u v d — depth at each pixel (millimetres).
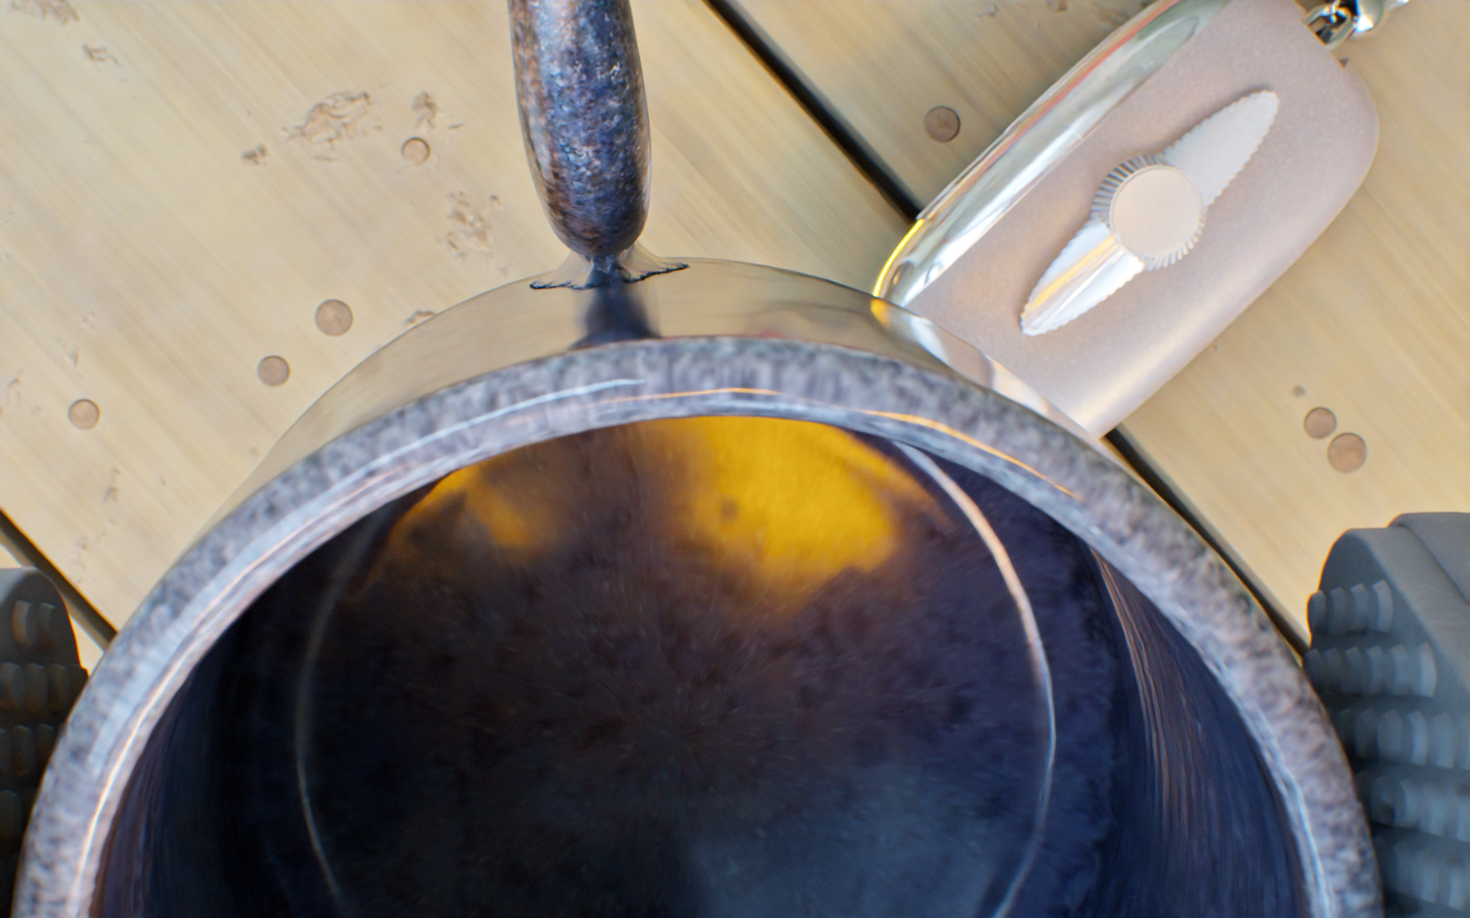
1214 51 293
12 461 311
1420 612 121
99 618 322
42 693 133
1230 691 119
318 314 311
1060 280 292
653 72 310
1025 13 312
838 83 312
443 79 309
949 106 313
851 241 314
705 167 312
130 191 308
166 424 312
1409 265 319
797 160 313
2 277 308
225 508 125
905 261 296
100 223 308
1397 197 318
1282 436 320
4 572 133
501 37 309
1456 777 115
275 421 312
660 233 313
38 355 310
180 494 313
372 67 308
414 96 309
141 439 312
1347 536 135
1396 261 319
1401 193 318
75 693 141
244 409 312
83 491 312
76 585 314
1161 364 298
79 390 310
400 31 308
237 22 306
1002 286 294
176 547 313
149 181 308
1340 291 319
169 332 310
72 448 311
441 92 309
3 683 127
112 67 306
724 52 311
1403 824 122
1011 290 294
